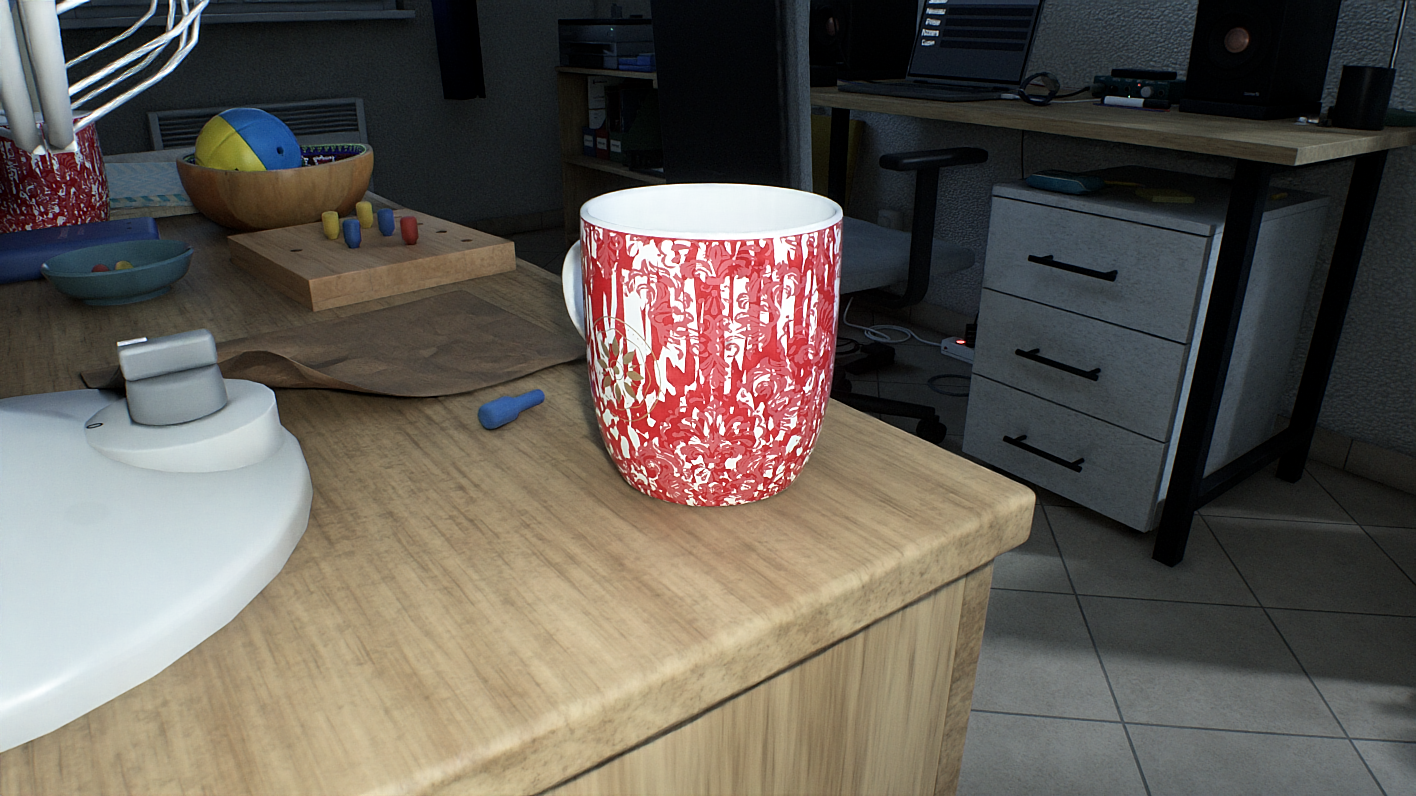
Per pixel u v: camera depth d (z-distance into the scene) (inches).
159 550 9.43
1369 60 67.26
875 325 111.15
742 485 11.45
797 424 11.33
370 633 9.29
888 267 67.27
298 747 7.79
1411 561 62.27
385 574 10.28
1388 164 67.94
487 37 144.66
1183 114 63.52
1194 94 64.29
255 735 7.91
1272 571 61.46
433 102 142.86
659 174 121.05
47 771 7.42
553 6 149.55
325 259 20.86
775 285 10.34
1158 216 57.23
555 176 159.74
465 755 7.77
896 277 67.62
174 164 34.00
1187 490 59.86
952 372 96.59
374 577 10.23
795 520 11.44
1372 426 73.15
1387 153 66.81
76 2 6.87
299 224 26.16
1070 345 64.71
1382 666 51.90
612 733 8.66
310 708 8.24
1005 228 66.87
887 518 11.48
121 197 28.43
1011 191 65.71
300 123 128.94
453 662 8.88
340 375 15.85
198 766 7.54
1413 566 61.68
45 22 6.70
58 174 24.12
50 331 18.34
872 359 97.54
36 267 21.93
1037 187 65.03
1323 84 65.41
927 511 11.64
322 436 13.67
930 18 79.97
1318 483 73.29
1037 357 65.26
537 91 152.70
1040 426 68.41
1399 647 53.49
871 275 66.16
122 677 8.33
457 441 13.53
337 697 8.39
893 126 107.76
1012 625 56.31
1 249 21.57
